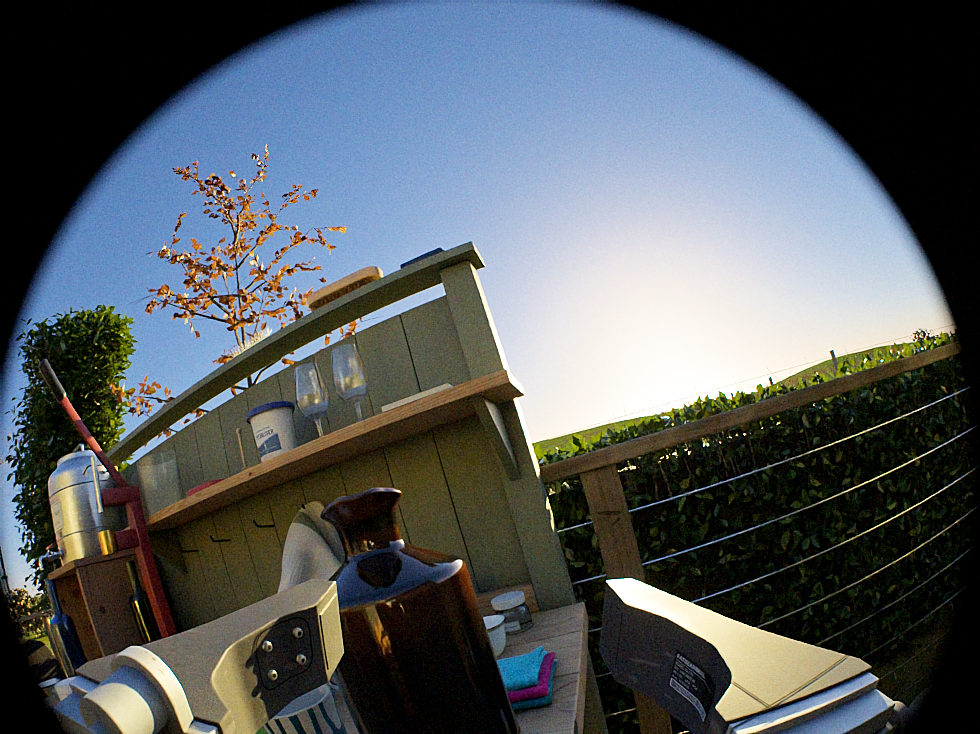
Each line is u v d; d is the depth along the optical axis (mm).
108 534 666
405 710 255
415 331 819
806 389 695
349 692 268
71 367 2355
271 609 105
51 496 765
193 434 968
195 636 83
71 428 2423
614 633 122
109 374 2680
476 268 807
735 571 1336
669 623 102
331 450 707
